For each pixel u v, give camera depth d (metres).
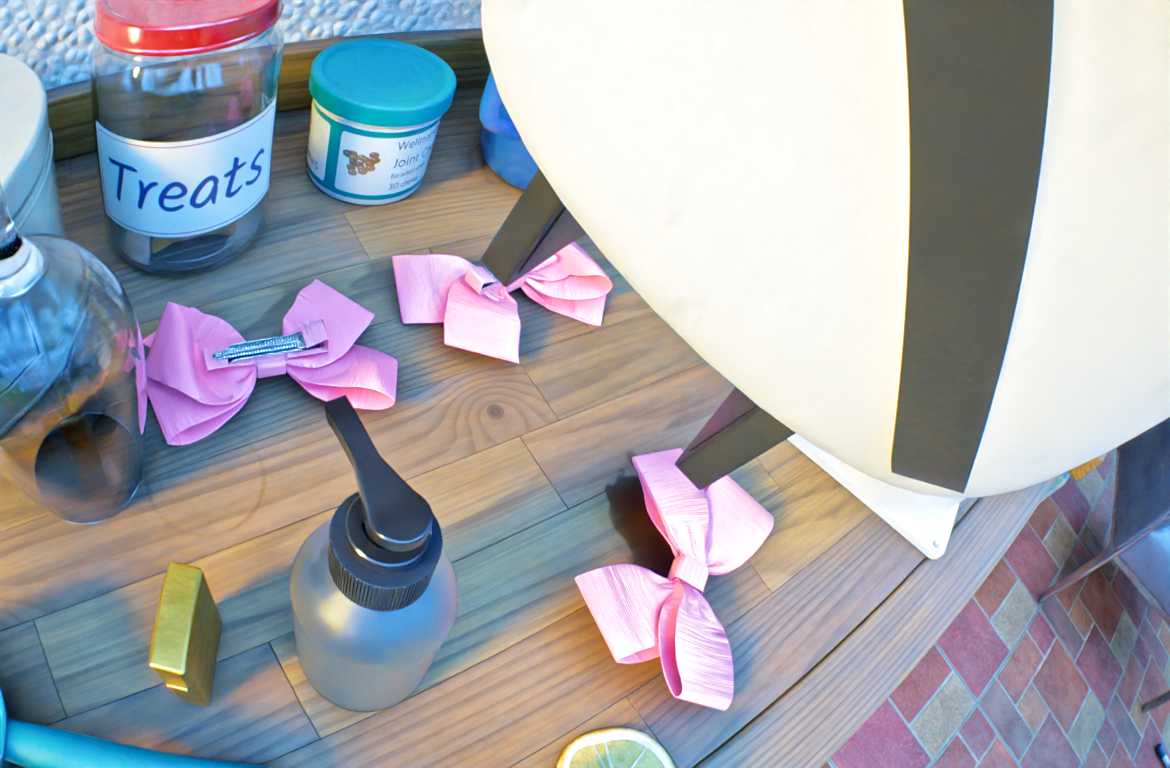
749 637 0.317
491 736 0.253
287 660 0.243
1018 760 1.317
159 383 0.285
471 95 0.520
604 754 0.260
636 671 0.290
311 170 0.398
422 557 0.166
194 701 0.211
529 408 0.358
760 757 0.280
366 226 0.397
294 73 0.418
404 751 0.237
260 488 0.282
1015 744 1.344
